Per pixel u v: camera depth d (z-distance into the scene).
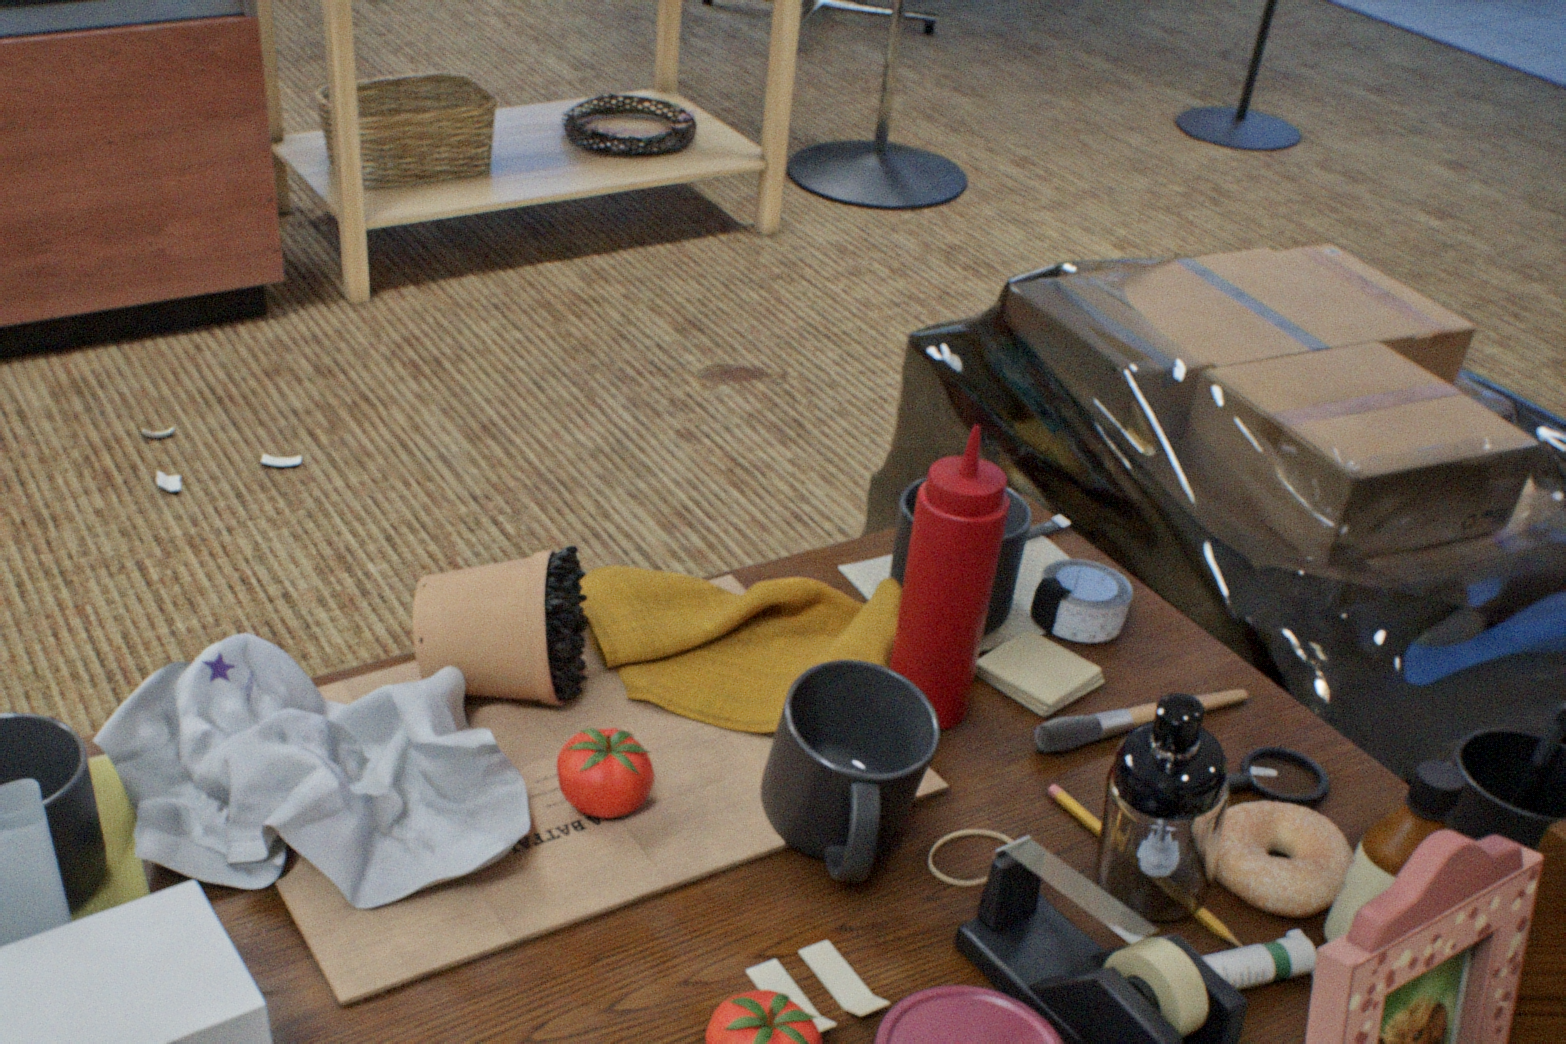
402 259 3.438
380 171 3.357
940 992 0.839
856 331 3.262
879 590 1.130
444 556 2.564
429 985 0.884
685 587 1.149
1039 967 0.889
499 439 2.860
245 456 2.777
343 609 2.441
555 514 2.675
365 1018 0.864
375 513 2.654
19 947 0.778
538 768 1.021
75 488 2.673
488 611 1.016
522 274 3.405
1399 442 1.699
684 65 4.539
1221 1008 0.817
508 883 0.941
